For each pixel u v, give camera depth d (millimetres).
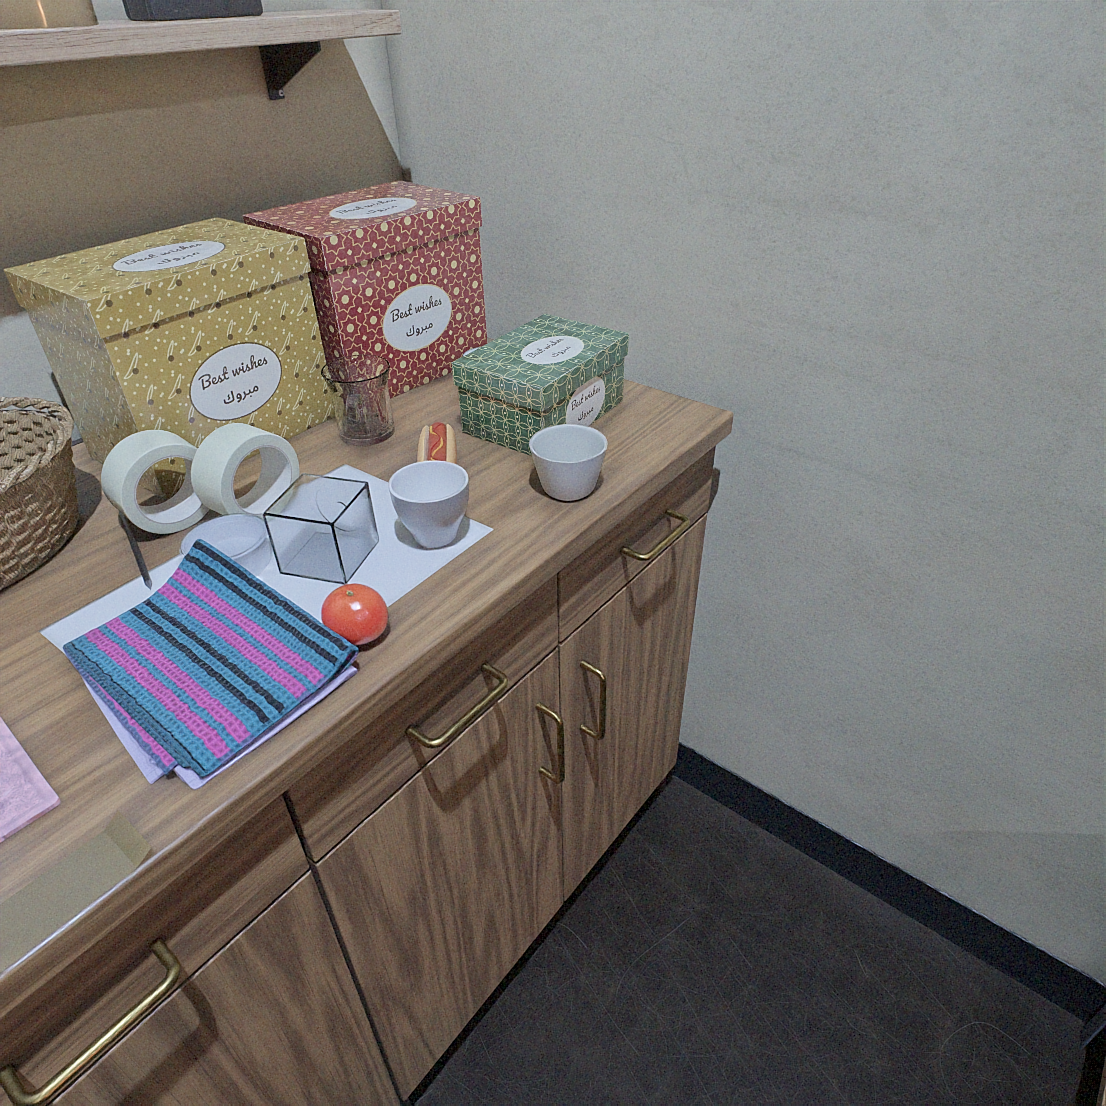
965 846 1251
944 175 820
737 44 886
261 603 714
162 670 653
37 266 856
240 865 639
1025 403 878
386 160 1283
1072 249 781
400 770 775
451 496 771
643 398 1108
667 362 1161
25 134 888
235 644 677
